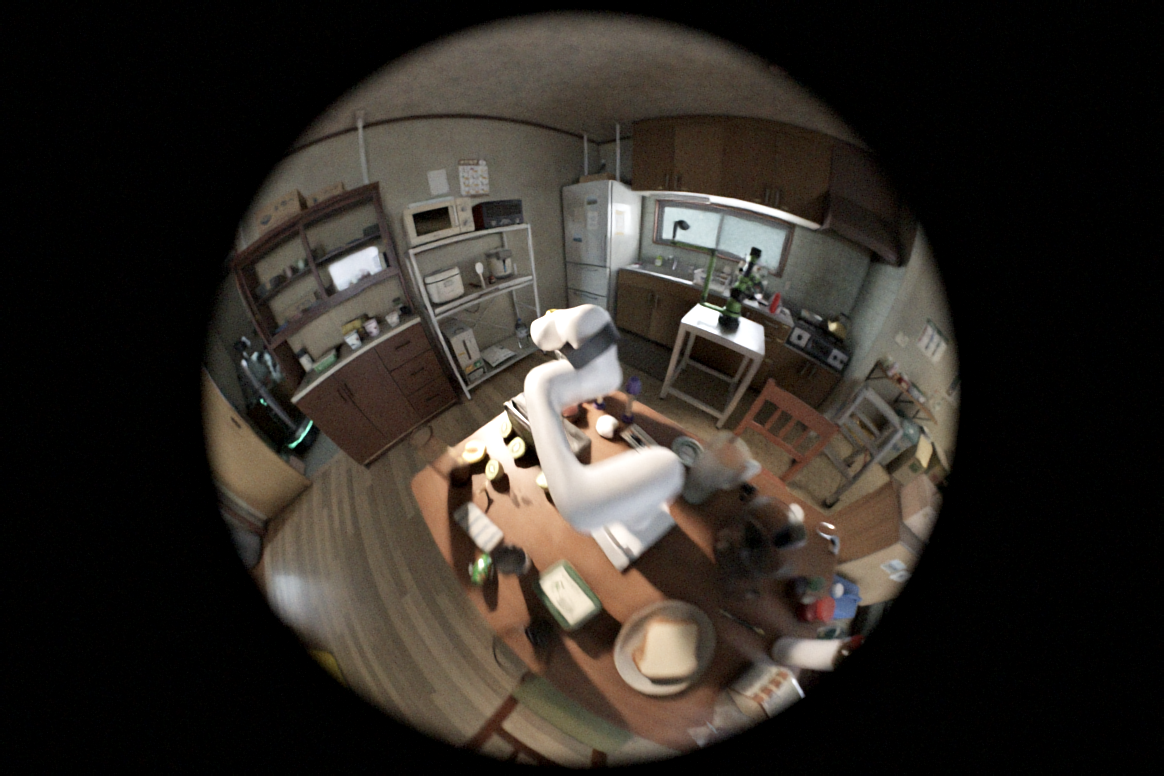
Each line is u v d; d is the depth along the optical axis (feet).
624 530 1.140
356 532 2.543
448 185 3.296
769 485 1.462
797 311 4.366
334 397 2.651
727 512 1.371
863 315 2.318
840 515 1.642
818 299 3.670
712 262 3.412
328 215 1.541
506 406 1.722
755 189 2.811
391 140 1.549
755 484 1.481
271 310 1.346
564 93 2.004
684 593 0.972
